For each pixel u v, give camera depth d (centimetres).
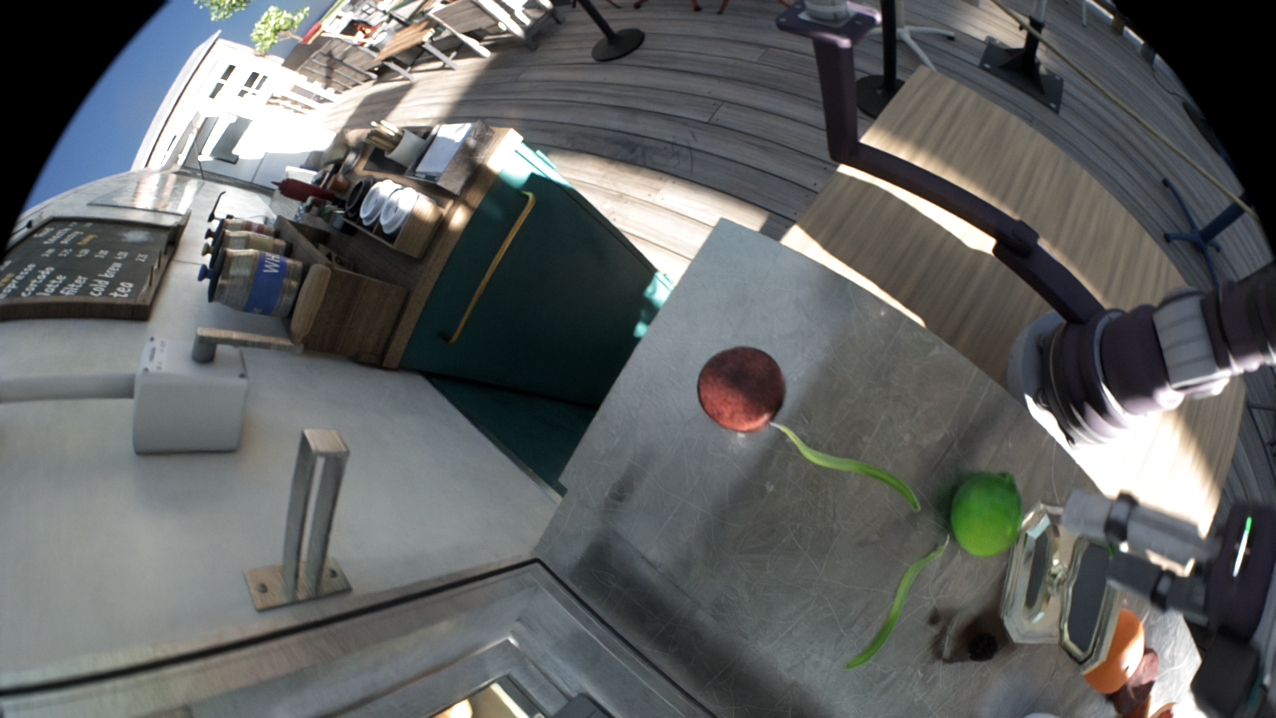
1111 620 12.6
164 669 8.7
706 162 122.8
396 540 33.5
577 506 41.9
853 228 40.4
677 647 38.2
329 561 26.0
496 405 80.4
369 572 28.5
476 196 53.3
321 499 21.2
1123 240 21.2
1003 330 33.8
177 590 14.5
